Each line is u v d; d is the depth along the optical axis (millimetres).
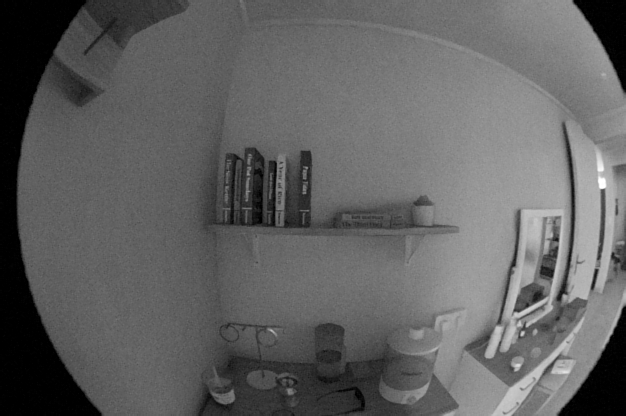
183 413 284
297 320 794
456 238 851
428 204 711
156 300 378
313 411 475
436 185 855
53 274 80
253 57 832
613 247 1173
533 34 518
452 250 847
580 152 827
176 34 360
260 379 614
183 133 525
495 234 867
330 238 818
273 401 505
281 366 726
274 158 818
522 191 893
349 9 780
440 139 867
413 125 861
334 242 818
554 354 417
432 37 881
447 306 835
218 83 702
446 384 817
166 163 457
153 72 329
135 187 340
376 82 860
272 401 505
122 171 294
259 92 827
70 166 146
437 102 876
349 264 818
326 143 833
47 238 82
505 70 918
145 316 320
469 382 665
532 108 939
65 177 136
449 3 610
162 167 440
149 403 183
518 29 558
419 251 837
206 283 672
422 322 825
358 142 841
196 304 577
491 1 476
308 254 810
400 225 649
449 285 840
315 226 692
